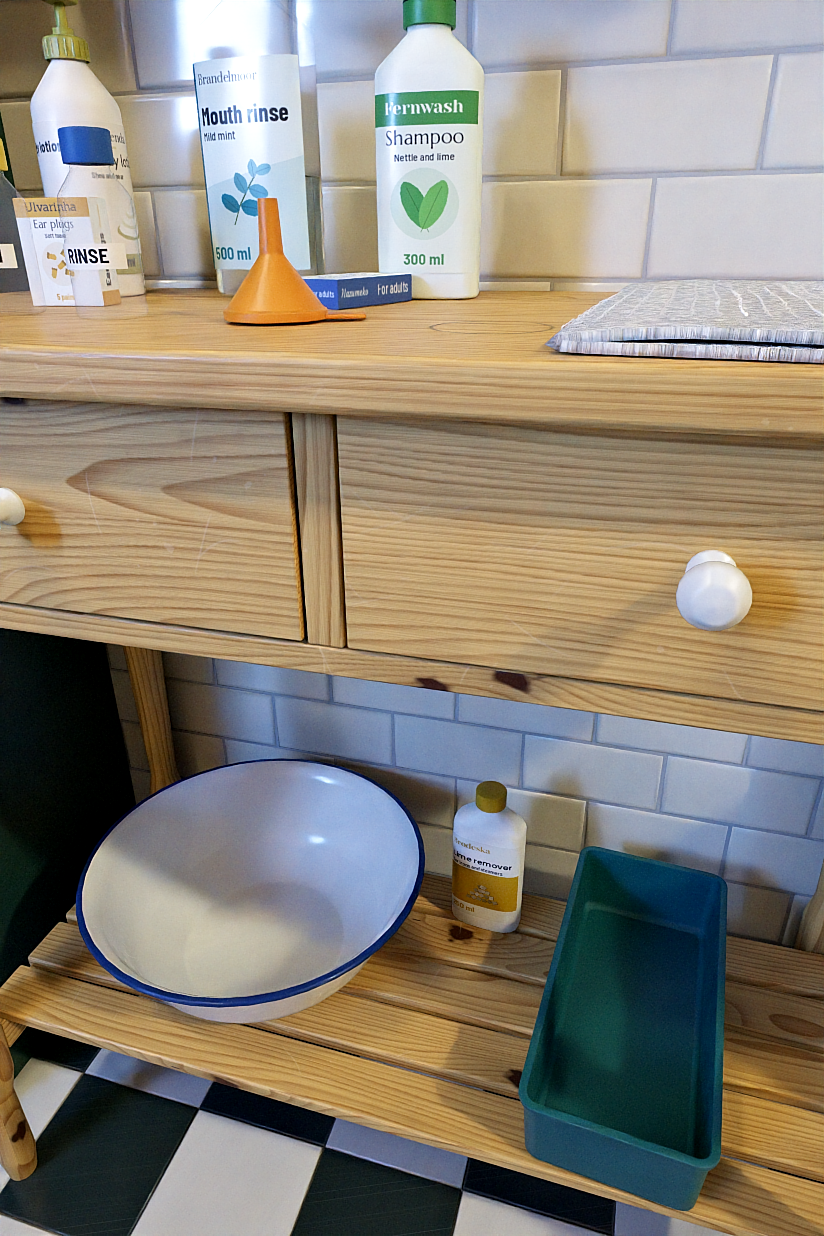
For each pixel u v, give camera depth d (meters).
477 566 0.388
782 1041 0.744
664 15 0.590
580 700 0.405
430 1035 0.745
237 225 0.610
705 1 0.580
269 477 0.400
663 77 0.606
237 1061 0.723
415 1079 0.706
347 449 0.382
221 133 0.586
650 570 0.365
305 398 0.349
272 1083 0.704
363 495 0.390
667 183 0.634
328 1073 0.712
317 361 0.341
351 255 0.725
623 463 0.348
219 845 0.921
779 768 0.817
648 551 0.361
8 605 0.492
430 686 0.428
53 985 0.799
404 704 0.917
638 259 0.662
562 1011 0.762
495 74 0.637
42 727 0.915
